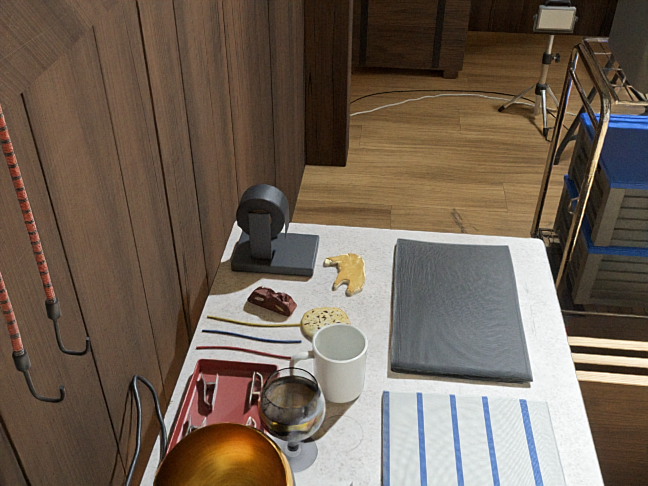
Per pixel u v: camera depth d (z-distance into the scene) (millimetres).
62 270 787
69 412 830
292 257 1309
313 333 1163
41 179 725
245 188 1798
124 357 1005
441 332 1164
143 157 1031
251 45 1759
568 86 2124
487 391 1078
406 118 3484
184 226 1263
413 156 3179
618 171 1898
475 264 1307
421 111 3548
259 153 1969
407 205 2857
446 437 999
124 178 962
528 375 1088
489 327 1176
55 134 751
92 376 892
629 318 2321
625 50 1827
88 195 845
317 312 1200
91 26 819
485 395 1071
